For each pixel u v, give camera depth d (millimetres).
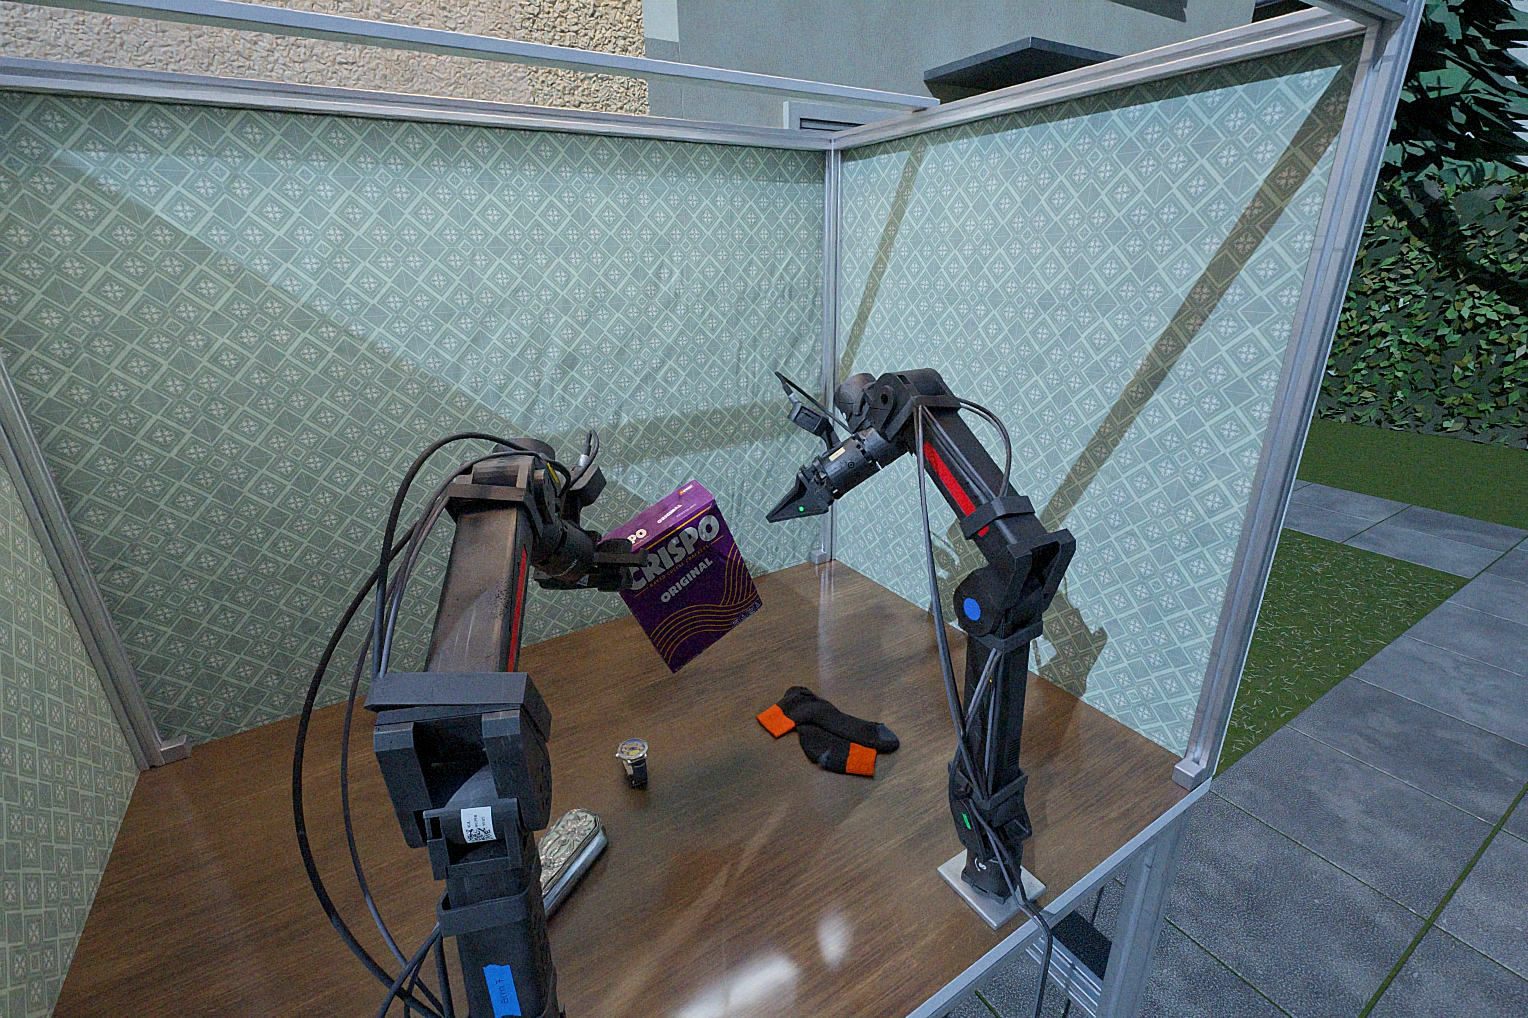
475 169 1048
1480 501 4008
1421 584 3049
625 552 728
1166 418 920
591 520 1324
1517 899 1579
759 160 1296
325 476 1059
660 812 922
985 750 731
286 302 970
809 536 1646
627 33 1303
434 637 454
